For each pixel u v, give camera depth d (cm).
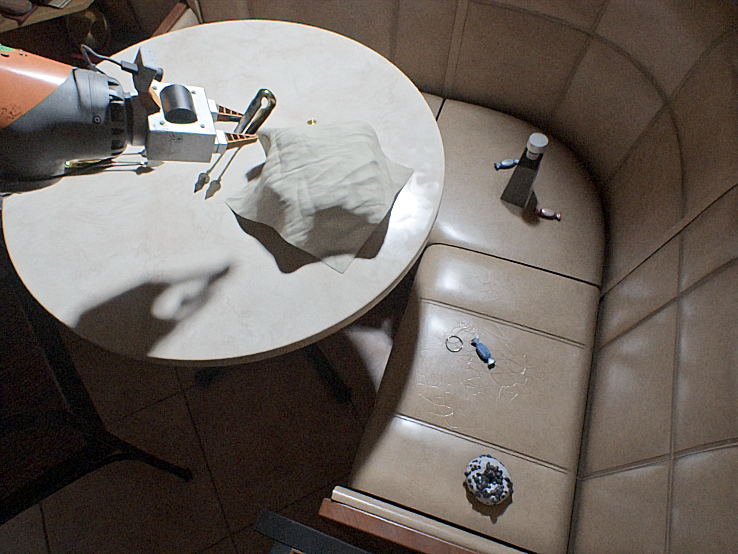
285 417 145.0
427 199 89.2
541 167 129.4
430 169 92.5
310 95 101.8
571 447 97.2
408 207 88.4
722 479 60.2
